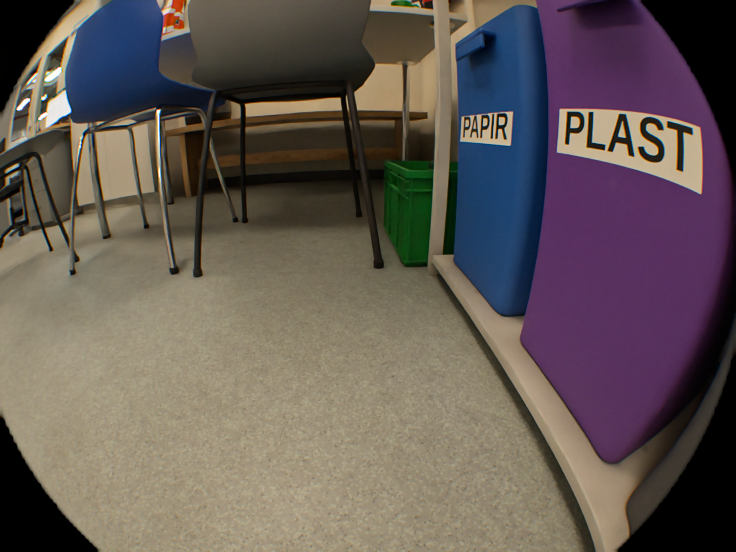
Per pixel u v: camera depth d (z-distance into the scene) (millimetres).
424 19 764
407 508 213
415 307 534
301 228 996
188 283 628
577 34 164
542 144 300
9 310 435
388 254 770
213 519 188
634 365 159
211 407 320
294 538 184
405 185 626
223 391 346
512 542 160
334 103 1869
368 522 202
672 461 78
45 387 272
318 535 188
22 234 1307
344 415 320
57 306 498
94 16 361
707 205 84
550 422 231
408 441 284
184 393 335
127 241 943
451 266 574
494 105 354
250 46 518
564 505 178
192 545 155
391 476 246
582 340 229
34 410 217
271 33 503
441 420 307
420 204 640
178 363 387
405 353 420
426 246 680
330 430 300
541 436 265
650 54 91
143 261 755
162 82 572
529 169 316
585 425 207
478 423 298
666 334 128
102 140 1430
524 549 148
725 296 89
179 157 1892
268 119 1557
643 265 156
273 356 415
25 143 451
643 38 88
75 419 246
